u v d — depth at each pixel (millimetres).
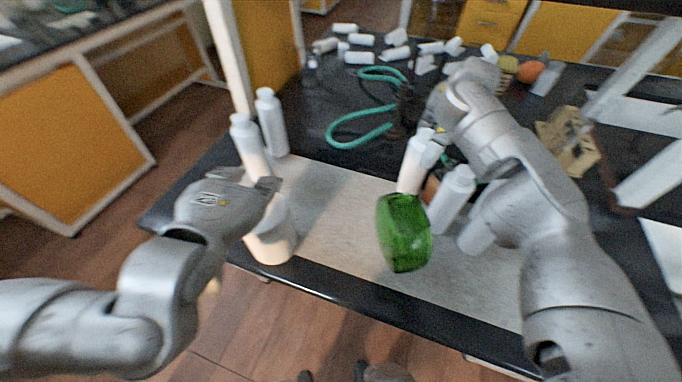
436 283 459
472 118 266
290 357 1071
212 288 296
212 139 1896
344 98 816
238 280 1263
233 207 265
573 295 157
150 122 2003
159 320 189
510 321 423
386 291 450
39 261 1303
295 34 851
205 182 289
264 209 301
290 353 1080
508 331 414
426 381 1029
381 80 817
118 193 1515
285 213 395
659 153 684
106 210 1499
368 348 1096
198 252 208
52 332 174
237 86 670
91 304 191
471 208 561
